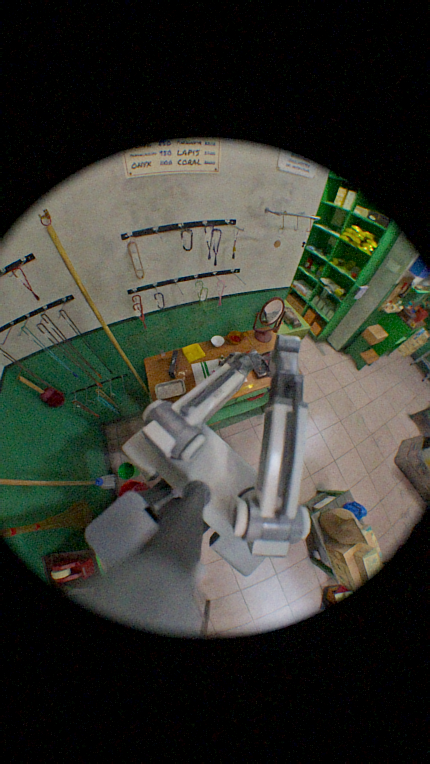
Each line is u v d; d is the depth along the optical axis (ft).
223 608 3.009
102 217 1.268
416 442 4.213
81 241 1.378
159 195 1.273
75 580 1.541
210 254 2.054
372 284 4.489
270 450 1.164
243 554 1.308
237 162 1.122
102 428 5.244
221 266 2.262
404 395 6.004
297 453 1.140
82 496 3.117
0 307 1.450
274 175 1.277
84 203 1.084
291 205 1.632
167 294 2.395
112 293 2.060
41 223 0.989
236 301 2.946
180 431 1.322
